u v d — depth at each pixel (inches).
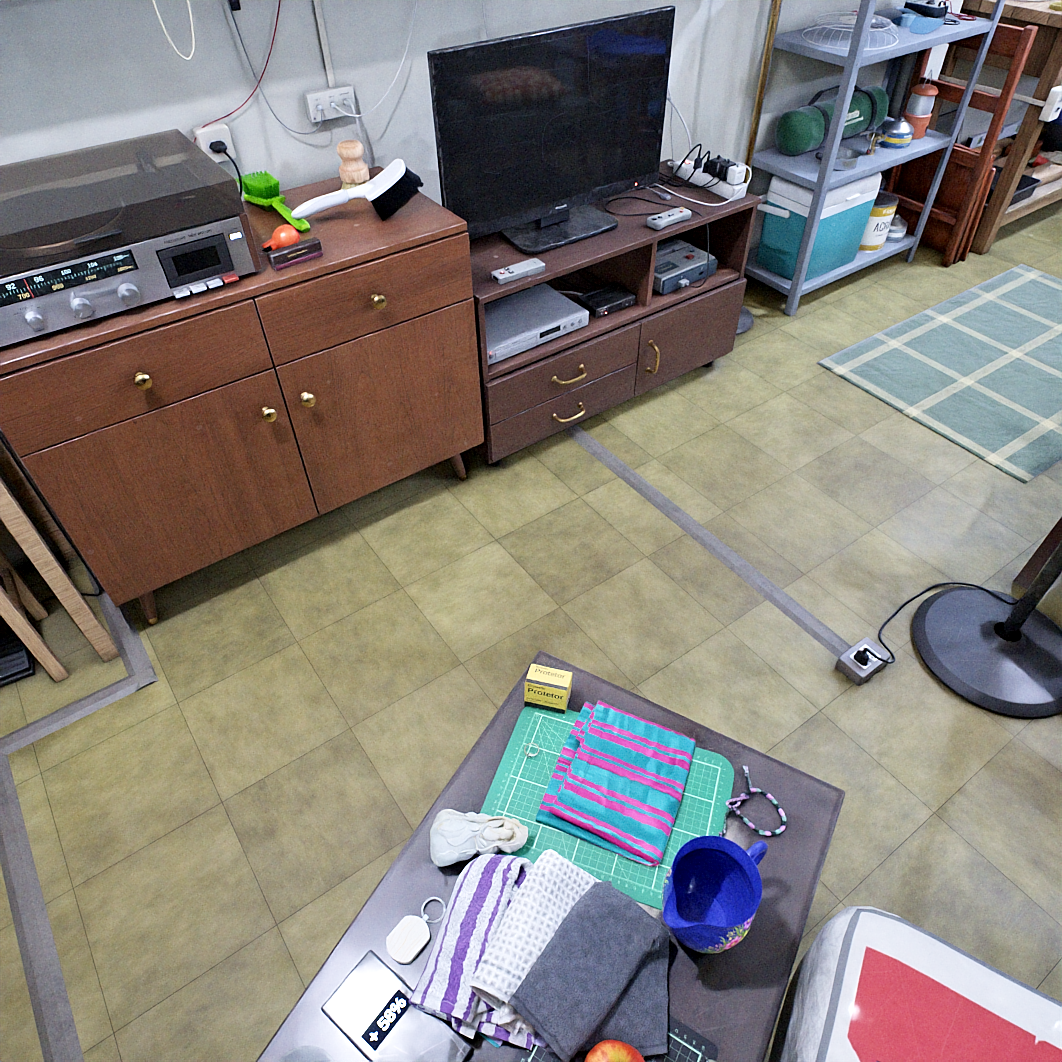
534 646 74.49
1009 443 95.19
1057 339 111.76
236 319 61.32
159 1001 53.53
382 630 76.05
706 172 92.77
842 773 64.90
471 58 67.90
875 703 69.63
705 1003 32.53
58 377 55.95
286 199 72.83
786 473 91.91
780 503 88.26
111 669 73.13
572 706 42.74
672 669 72.45
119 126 64.76
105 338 56.52
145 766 66.05
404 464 81.54
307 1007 32.58
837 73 112.73
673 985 33.01
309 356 67.21
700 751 40.58
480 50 67.96
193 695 71.00
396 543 84.44
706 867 34.97
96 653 74.47
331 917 57.29
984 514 86.63
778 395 103.04
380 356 71.62
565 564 81.98
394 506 88.61
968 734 67.34
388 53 74.08
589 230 83.93
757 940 34.23
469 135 72.09
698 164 90.90
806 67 108.28
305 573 81.48
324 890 58.66
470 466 93.44
